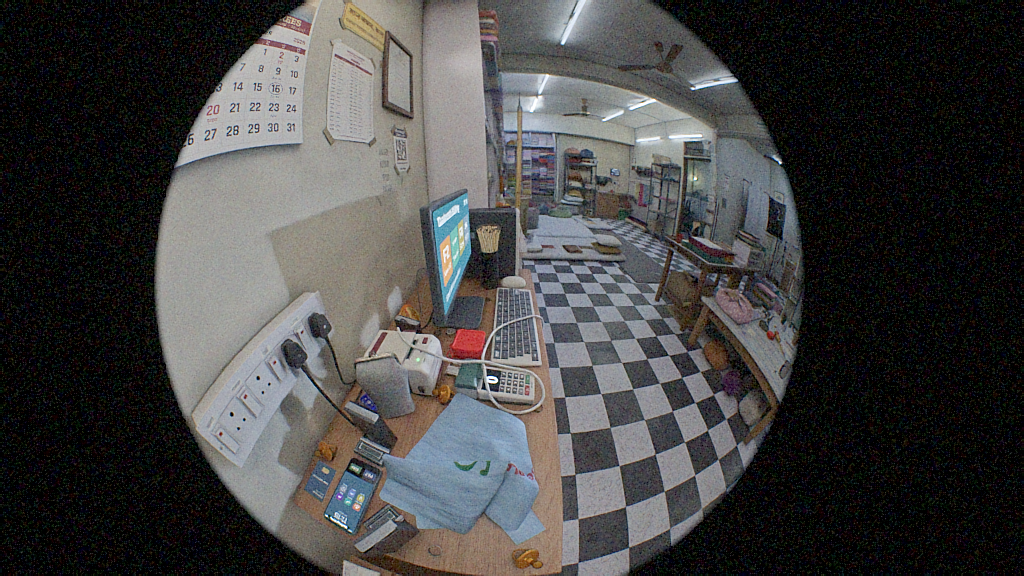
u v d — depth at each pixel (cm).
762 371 40.4
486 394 43.0
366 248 57.1
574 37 127.3
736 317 78.2
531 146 547.1
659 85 162.5
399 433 36.7
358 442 32.2
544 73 209.4
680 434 69.9
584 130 487.1
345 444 32.1
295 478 20.1
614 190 579.7
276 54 10.6
